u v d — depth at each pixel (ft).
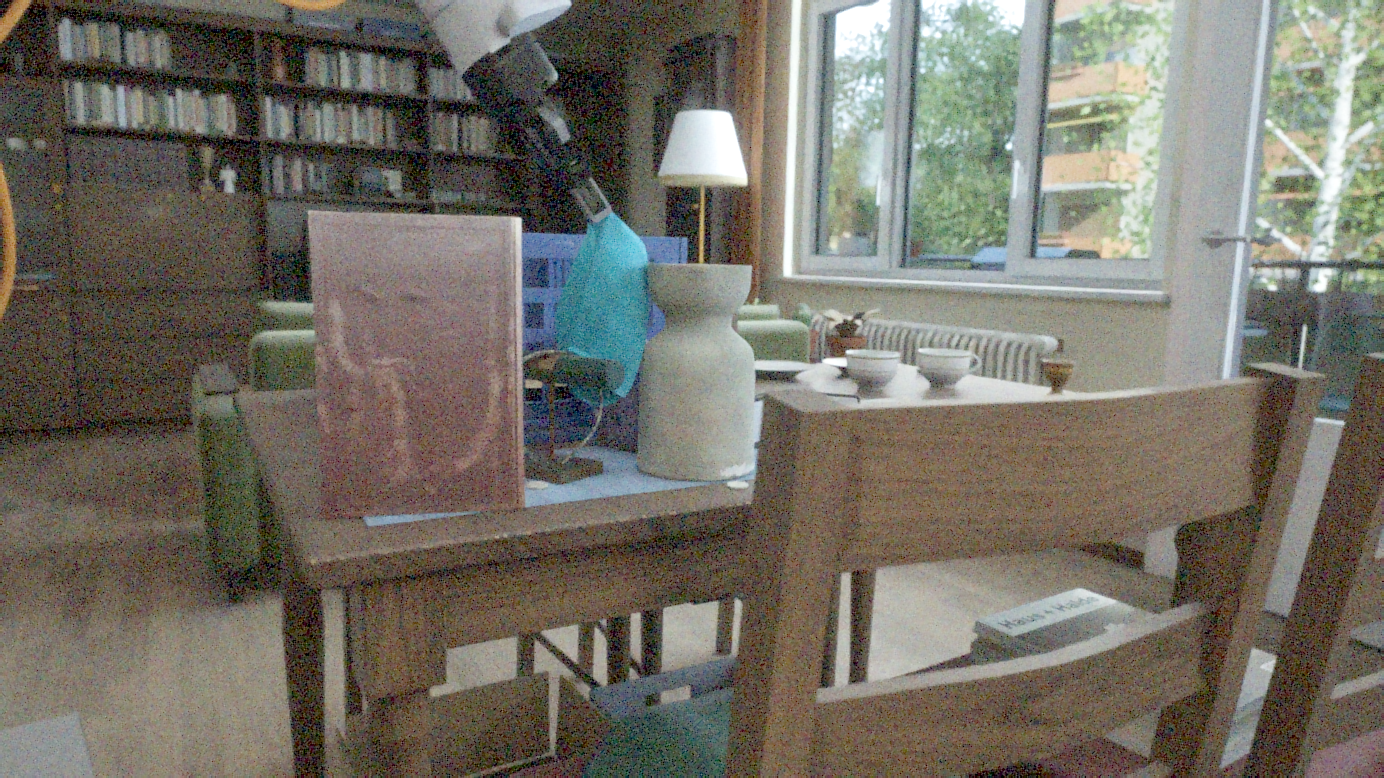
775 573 1.405
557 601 2.603
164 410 15.517
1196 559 4.181
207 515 7.916
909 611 8.344
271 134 16.435
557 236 3.313
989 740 1.677
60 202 14.734
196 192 15.638
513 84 2.629
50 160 14.593
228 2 15.699
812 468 1.349
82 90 15.009
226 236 15.940
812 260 14.600
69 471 12.972
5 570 8.980
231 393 8.410
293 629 4.466
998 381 5.431
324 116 16.822
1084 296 9.902
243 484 7.968
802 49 14.461
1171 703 2.123
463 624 2.475
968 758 1.668
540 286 4.944
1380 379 2.169
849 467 1.425
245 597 8.395
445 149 17.952
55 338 14.619
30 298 14.398
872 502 1.448
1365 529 2.215
